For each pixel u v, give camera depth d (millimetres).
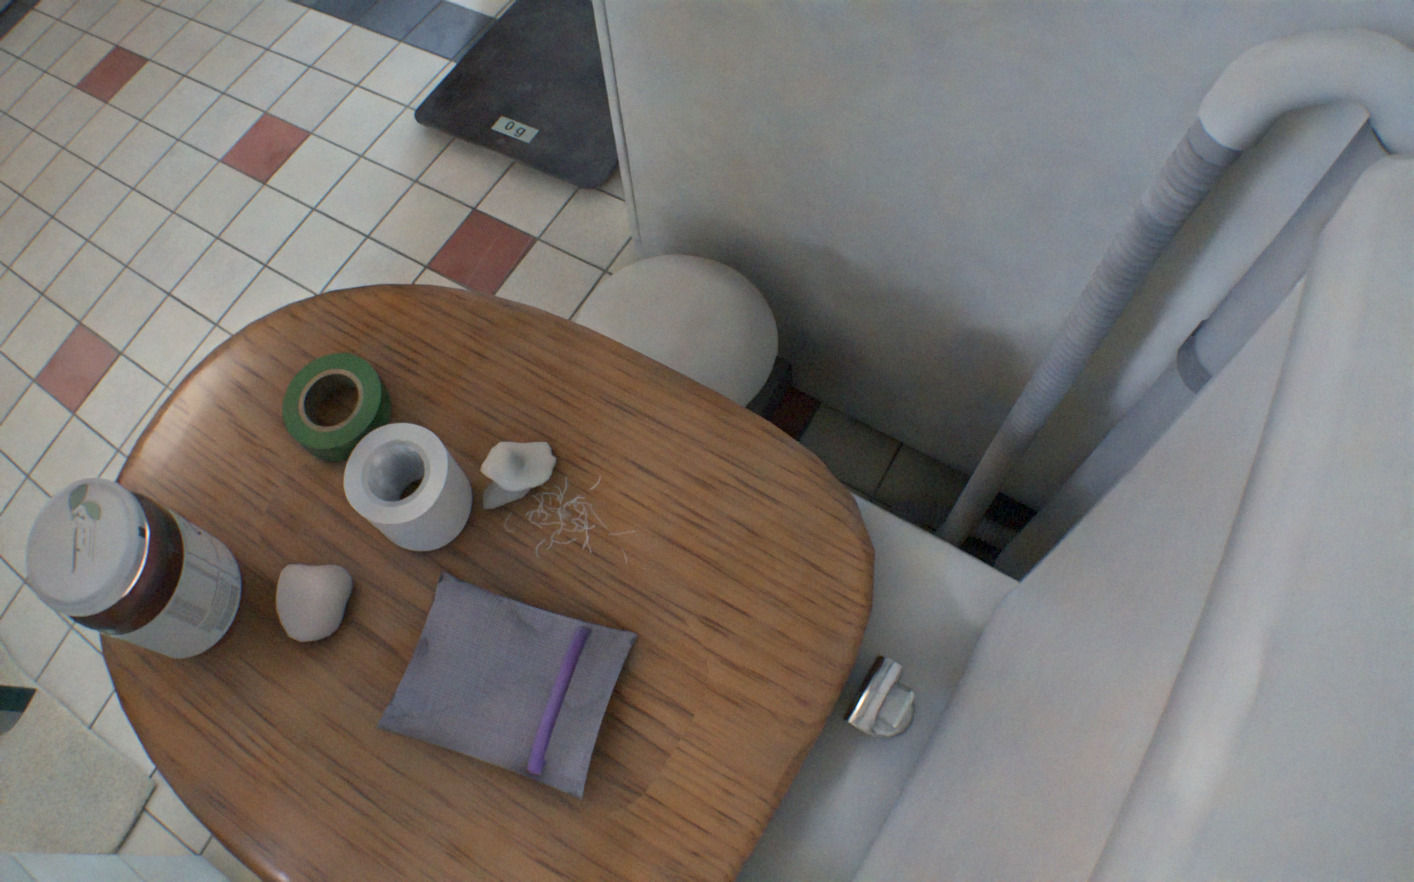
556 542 510
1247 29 396
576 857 442
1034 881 190
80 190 1212
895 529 556
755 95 644
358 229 1154
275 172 1203
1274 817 128
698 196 795
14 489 1019
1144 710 184
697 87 670
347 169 1197
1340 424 157
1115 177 528
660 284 807
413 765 462
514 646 475
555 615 484
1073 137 521
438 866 441
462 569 505
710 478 524
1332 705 135
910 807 422
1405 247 172
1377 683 135
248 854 446
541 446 524
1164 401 516
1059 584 361
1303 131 423
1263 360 221
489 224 1149
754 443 534
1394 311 166
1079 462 824
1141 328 627
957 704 463
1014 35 482
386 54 1286
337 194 1180
